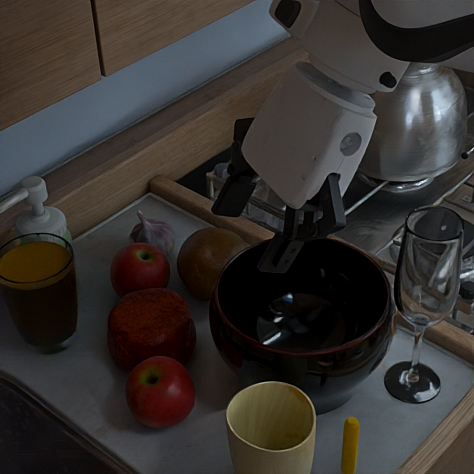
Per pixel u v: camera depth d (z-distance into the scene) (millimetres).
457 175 1315
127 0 942
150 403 868
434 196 1277
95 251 1128
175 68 1314
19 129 1139
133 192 1197
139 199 1205
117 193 1173
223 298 950
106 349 997
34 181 972
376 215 1247
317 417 916
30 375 970
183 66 1325
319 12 719
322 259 979
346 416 916
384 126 1195
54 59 901
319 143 735
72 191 1113
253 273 977
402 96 1184
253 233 1116
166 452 887
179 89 1340
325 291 990
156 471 870
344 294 980
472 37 560
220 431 905
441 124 1198
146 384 878
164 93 1318
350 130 731
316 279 991
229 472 867
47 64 896
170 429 908
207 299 1024
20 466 1055
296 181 752
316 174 740
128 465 879
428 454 853
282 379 842
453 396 932
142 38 982
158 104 1318
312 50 718
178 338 939
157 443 895
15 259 950
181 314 951
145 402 869
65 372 972
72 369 975
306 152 744
